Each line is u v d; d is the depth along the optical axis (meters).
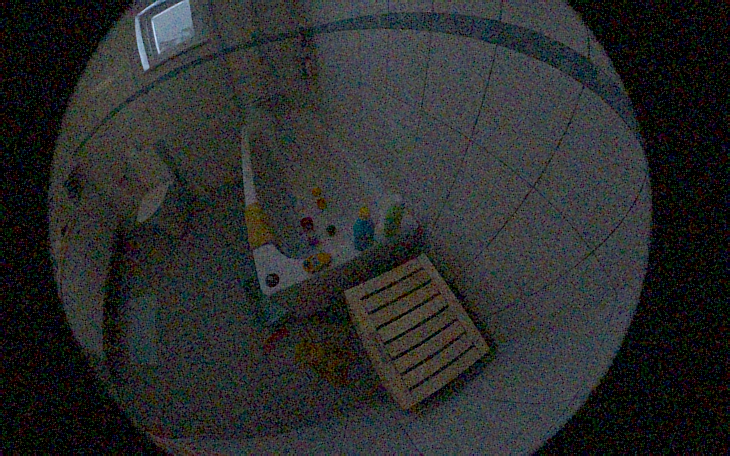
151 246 1.430
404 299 0.594
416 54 0.462
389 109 0.710
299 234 1.311
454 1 0.259
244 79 1.361
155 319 0.972
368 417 0.554
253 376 0.839
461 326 0.514
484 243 0.518
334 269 0.720
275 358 0.924
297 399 0.771
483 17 0.234
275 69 1.426
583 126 0.171
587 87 0.127
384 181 0.988
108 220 1.164
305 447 0.396
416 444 0.239
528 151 0.308
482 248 0.531
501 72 0.282
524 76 0.240
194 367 0.811
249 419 0.653
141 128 1.088
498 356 0.443
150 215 1.095
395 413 0.487
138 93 0.881
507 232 0.428
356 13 0.571
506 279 0.463
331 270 0.715
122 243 1.443
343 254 0.743
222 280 1.239
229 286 1.211
